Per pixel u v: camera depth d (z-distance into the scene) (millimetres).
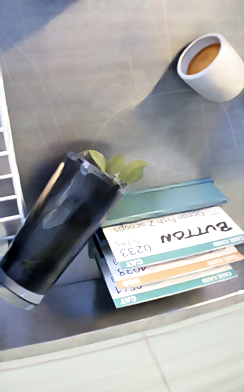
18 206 382
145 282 375
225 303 478
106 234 404
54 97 366
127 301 387
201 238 395
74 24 335
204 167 467
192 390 378
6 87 346
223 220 424
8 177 360
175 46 376
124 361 415
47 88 359
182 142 438
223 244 386
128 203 428
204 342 436
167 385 385
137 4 342
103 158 392
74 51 348
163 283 409
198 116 427
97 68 364
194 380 389
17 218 386
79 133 394
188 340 439
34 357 418
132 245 387
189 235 400
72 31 338
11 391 376
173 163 449
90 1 328
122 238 398
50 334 421
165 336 446
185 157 450
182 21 364
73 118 383
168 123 420
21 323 435
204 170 469
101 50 356
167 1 349
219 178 483
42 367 406
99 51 356
